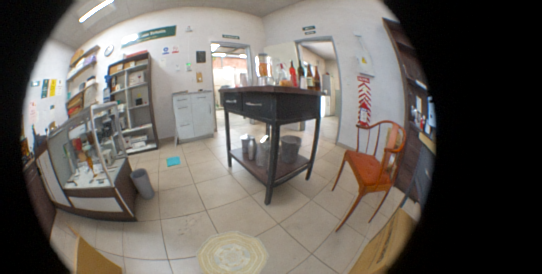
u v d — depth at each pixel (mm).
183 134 2332
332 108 4314
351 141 1513
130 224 674
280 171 1047
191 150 2113
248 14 2317
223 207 995
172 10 1599
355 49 817
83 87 1118
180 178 1398
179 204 1016
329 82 3891
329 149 1744
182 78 2364
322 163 1415
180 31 1954
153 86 2164
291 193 1053
